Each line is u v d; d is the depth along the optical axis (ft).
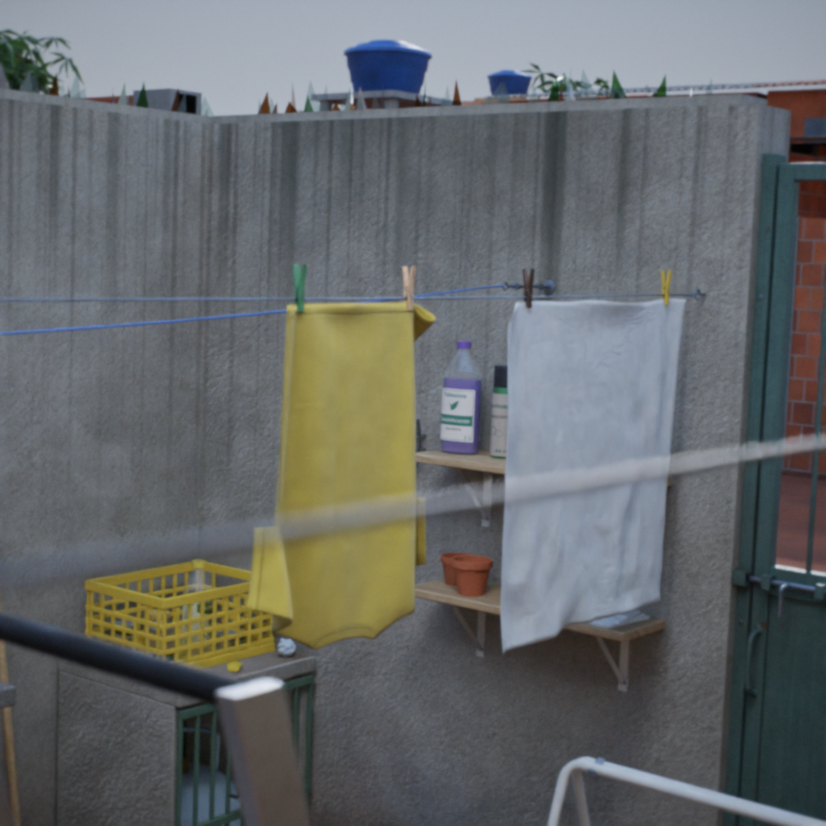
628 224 11.015
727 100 10.523
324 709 13.182
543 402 9.171
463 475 11.660
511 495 1.467
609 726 11.354
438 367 12.186
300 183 13.018
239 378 13.614
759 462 10.610
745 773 10.790
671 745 11.029
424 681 12.457
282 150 13.129
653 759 11.131
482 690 12.086
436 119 12.061
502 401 11.457
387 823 12.797
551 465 9.318
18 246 12.213
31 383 12.438
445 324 12.117
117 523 13.293
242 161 13.440
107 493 13.173
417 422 12.216
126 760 12.353
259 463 13.515
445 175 12.035
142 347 13.329
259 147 13.300
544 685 11.706
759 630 10.635
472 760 12.189
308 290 13.028
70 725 12.787
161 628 12.192
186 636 12.408
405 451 8.110
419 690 12.496
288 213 13.126
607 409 9.777
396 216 12.372
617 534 9.985
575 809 11.588
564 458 9.424
